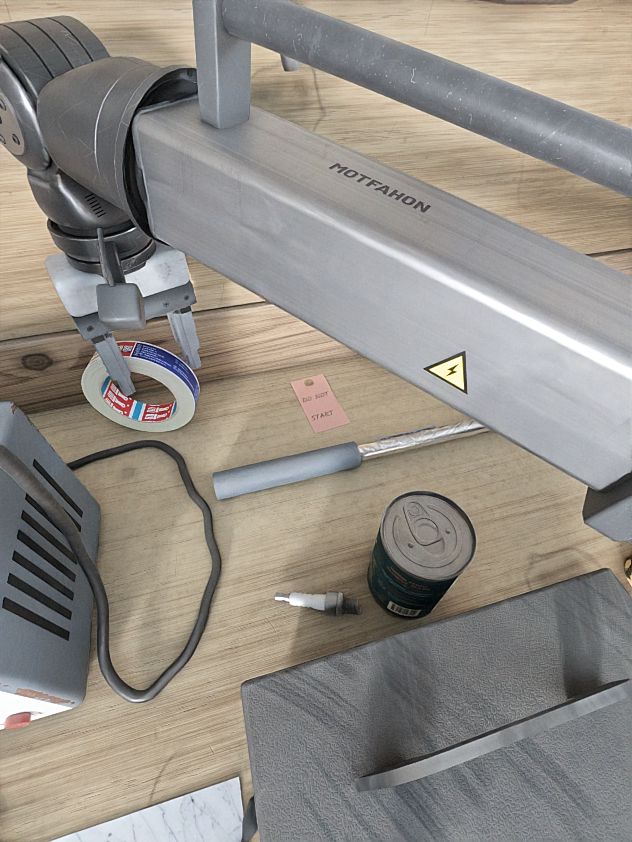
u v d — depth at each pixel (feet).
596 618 0.651
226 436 1.533
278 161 0.550
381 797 0.512
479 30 1.089
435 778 0.524
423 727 0.559
